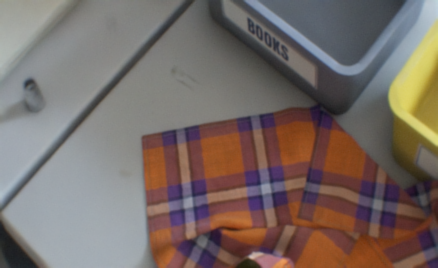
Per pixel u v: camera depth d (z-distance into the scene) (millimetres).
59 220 1060
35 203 1075
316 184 1064
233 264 950
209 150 1105
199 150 1105
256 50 1176
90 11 1252
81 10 1254
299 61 1088
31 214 1067
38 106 1147
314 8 1227
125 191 1079
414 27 1204
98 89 1172
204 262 1015
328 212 1028
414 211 1027
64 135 1146
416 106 1102
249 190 1068
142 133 1126
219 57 1190
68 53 1210
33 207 1072
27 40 1194
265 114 1131
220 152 1102
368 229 1008
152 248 1025
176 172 1089
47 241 1044
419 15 1198
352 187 1054
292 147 1098
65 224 1056
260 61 1183
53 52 1212
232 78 1169
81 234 1048
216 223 1009
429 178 1031
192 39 1211
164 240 1025
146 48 1227
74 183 1089
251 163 1090
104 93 1186
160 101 1154
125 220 1056
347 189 1050
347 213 1031
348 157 1080
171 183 1080
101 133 1130
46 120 1146
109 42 1216
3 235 1740
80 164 1105
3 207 1098
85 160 1108
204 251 1024
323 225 1010
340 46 1186
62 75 1188
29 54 1213
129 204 1068
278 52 1121
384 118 1120
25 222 1060
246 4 1099
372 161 1069
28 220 1062
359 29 1201
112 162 1104
